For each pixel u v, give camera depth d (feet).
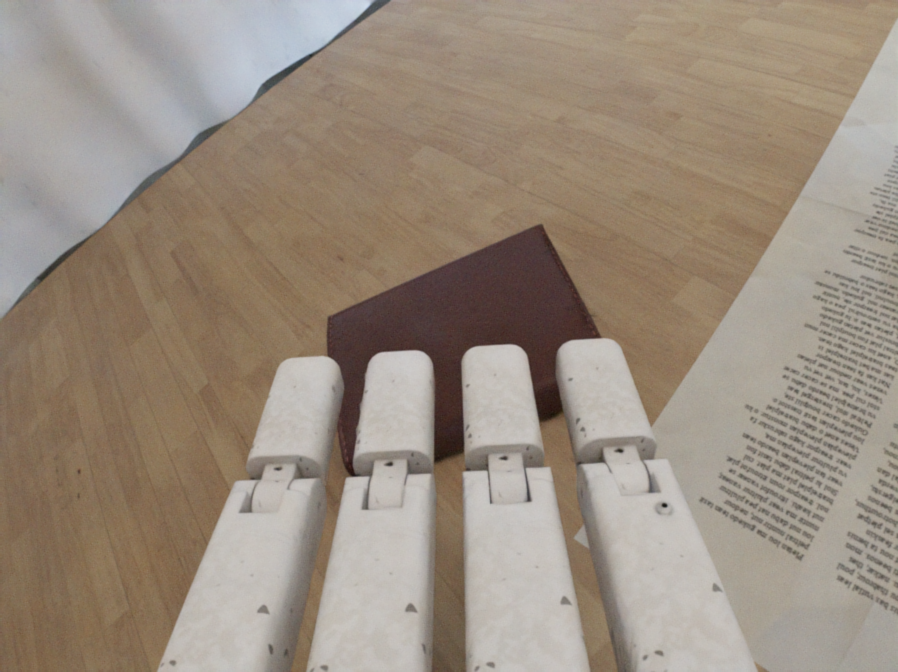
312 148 1.339
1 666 0.803
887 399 0.560
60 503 0.966
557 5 1.319
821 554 0.508
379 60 1.494
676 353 0.692
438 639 0.604
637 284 0.772
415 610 0.234
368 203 1.116
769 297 0.683
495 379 0.358
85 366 1.188
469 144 1.105
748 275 0.713
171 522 0.841
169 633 0.730
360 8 1.764
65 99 1.408
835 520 0.520
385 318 0.807
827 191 0.736
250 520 0.283
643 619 0.218
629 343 0.725
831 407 0.581
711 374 0.658
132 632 0.752
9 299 1.539
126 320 1.225
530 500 0.288
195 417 0.954
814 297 0.659
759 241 0.735
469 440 0.326
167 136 1.603
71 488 0.977
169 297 1.205
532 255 0.780
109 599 0.801
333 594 0.242
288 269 1.092
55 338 1.318
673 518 0.261
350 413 0.735
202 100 1.605
